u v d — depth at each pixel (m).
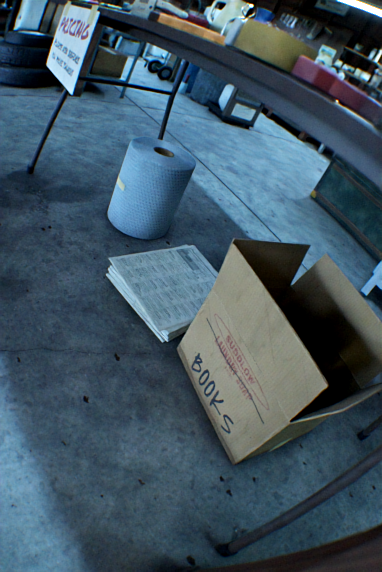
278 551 0.655
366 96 0.350
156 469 0.718
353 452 0.957
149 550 0.573
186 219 1.521
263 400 0.705
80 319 0.929
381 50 3.367
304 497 0.789
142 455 0.730
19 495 0.549
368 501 0.835
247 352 0.743
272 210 1.991
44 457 0.632
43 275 0.979
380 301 1.774
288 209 2.116
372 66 3.721
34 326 0.848
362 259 2.084
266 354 0.690
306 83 0.370
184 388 0.909
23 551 0.469
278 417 0.670
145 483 0.684
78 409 0.746
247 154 2.642
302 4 4.198
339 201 2.336
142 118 2.348
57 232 1.134
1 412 0.655
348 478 0.444
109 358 0.881
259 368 0.714
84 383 0.801
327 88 0.363
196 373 0.912
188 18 0.979
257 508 0.728
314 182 2.897
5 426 0.638
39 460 0.622
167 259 1.190
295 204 2.242
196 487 0.720
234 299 0.766
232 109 3.108
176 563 0.570
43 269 0.995
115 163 1.656
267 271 0.902
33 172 1.334
